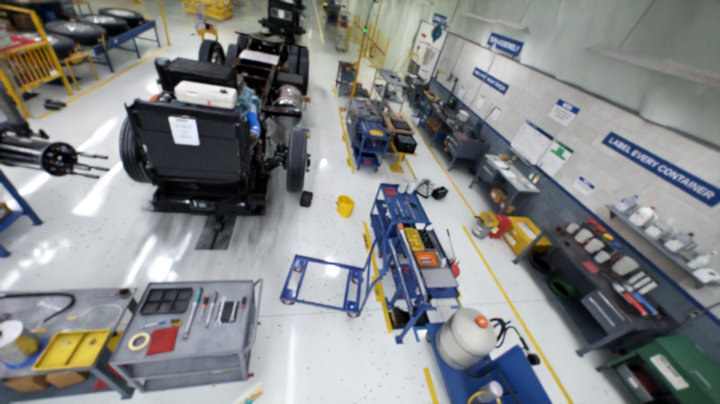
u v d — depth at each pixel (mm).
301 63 7298
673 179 3239
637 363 3255
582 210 4230
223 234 3679
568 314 3723
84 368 1706
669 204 3261
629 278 3548
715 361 2839
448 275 2872
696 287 2969
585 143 4249
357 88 9506
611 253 3669
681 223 3154
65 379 1982
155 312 1967
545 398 2098
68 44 5443
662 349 2797
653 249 3380
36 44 4673
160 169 2746
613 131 3885
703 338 2930
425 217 3644
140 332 1883
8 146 3013
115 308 2005
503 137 5934
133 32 7433
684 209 3134
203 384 2235
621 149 3774
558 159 4652
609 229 3856
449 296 3550
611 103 3922
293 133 3991
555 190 4685
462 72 7585
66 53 5424
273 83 5849
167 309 2031
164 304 2053
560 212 4575
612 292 3258
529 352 2408
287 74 6442
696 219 3036
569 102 4541
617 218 3771
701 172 3022
